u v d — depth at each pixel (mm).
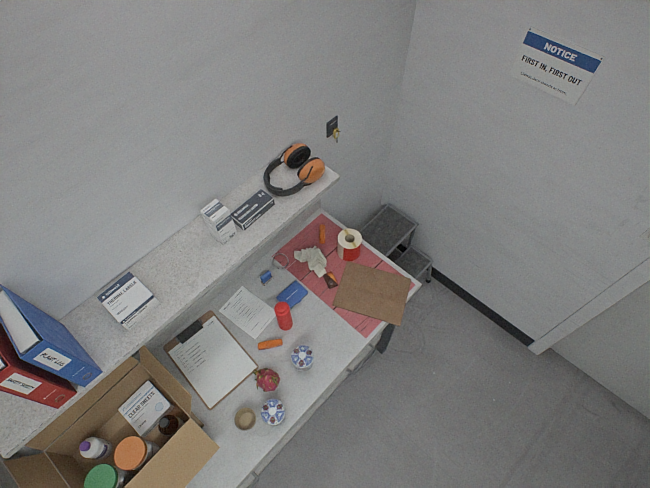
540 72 1368
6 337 941
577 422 2214
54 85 785
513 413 2247
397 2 1441
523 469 2106
